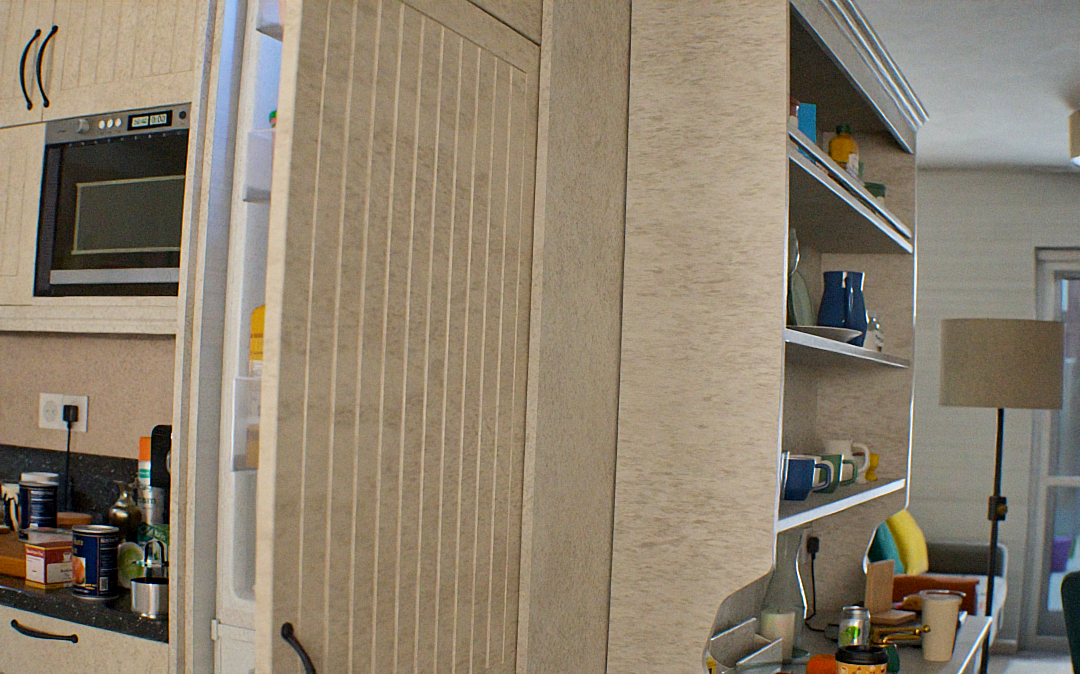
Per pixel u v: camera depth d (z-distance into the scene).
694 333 1.944
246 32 2.078
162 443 2.161
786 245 1.902
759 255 1.906
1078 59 4.262
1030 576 6.473
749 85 1.924
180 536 1.994
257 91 2.064
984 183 6.568
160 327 2.316
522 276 1.726
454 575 1.559
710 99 1.950
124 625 2.005
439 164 1.500
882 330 3.122
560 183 1.788
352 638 1.339
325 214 1.277
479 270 1.605
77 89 2.446
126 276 2.298
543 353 1.749
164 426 2.162
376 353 1.378
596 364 1.918
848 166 2.467
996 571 6.225
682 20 1.975
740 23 1.934
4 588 2.138
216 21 2.033
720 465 1.916
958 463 6.563
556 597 1.806
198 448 2.007
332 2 1.272
